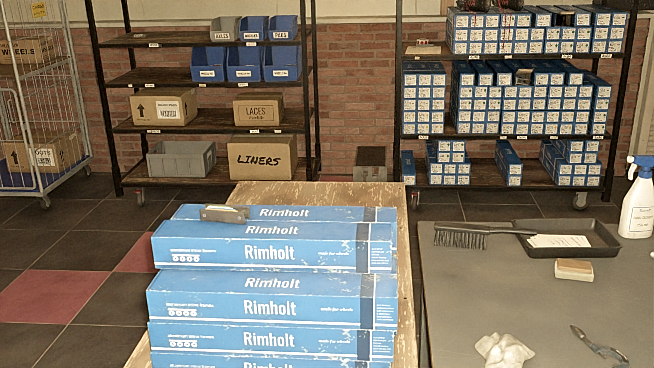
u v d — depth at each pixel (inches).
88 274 131.33
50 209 165.06
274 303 47.04
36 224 156.21
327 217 52.55
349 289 47.10
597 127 145.29
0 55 162.36
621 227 72.29
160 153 173.24
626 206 71.02
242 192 89.84
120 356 104.54
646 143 175.45
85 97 183.05
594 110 143.99
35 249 143.07
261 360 49.18
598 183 150.31
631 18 135.09
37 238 148.54
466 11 145.31
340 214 53.05
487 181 156.06
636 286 62.13
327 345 48.01
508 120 146.58
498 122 147.82
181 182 161.27
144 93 158.67
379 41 168.91
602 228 71.84
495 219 151.48
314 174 164.13
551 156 156.94
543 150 164.99
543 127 146.40
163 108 156.27
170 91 159.91
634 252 68.79
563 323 56.53
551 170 156.81
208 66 149.31
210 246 49.74
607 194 150.31
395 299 45.88
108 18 179.45
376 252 48.51
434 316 58.15
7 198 173.46
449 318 57.77
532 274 64.91
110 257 138.32
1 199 172.73
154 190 175.96
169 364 50.22
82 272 132.22
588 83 143.78
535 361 51.57
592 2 165.21
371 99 175.02
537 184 153.23
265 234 49.78
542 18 137.16
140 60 177.24
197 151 173.98
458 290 62.35
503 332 55.49
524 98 144.45
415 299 118.64
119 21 175.81
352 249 48.62
